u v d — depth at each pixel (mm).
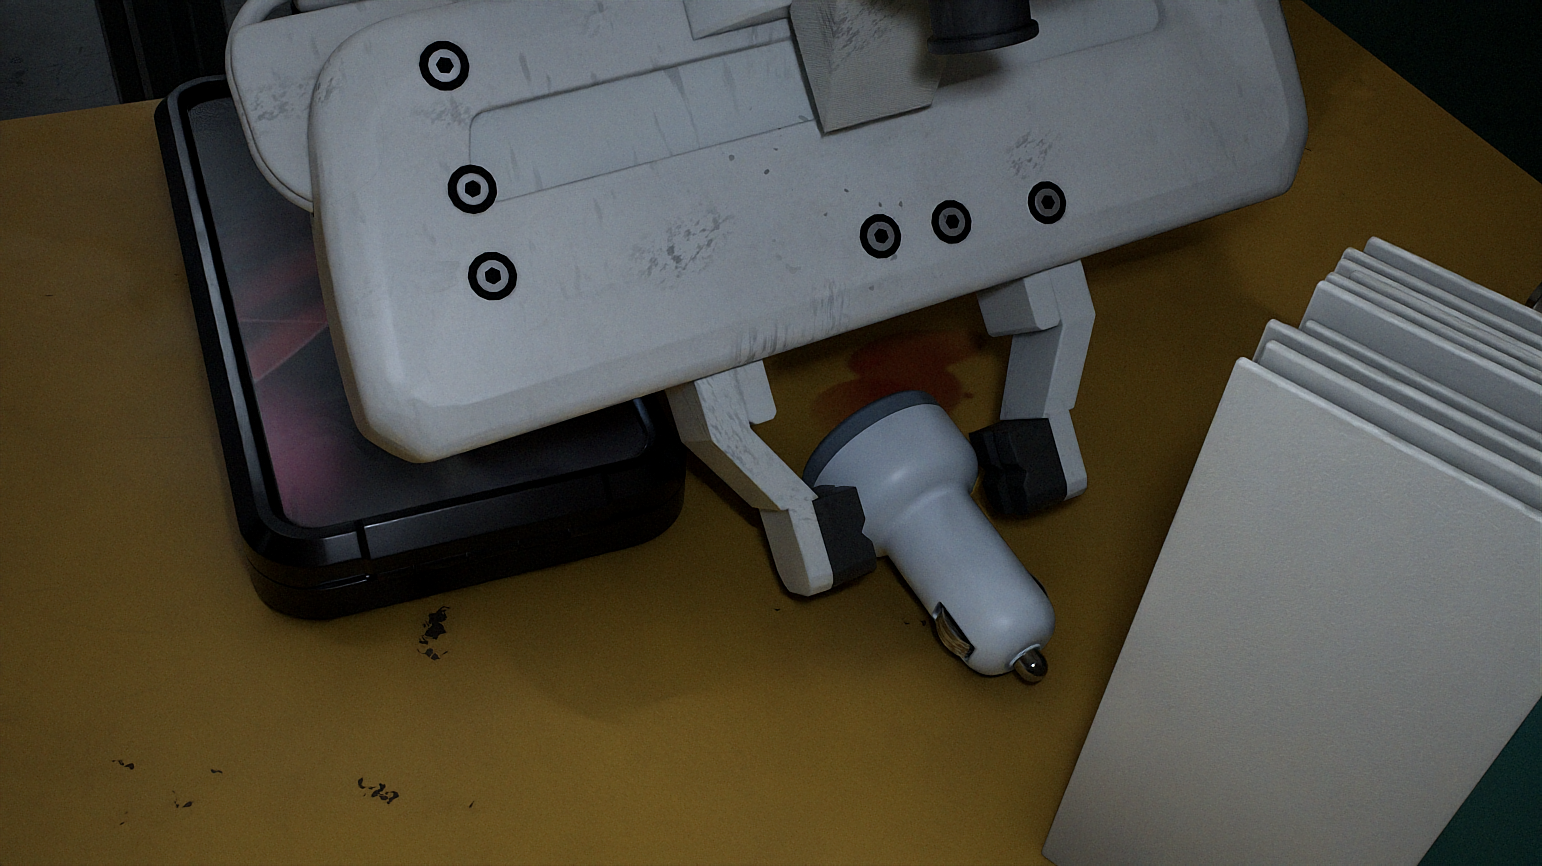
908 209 280
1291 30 503
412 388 250
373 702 281
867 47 253
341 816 263
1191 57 302
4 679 278
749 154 270
